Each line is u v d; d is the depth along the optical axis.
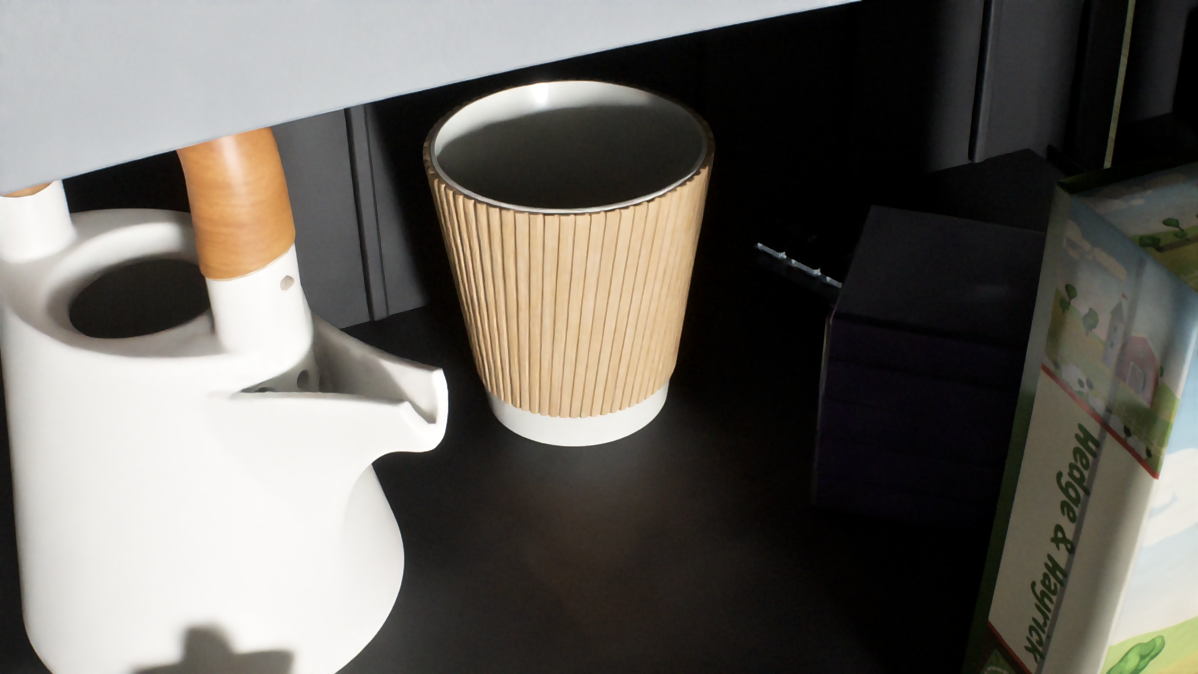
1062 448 0.352
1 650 0.486
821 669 0.475
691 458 0.562
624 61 0.623
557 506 0.543
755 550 0.521
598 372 0.542
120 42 0.108
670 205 0.505
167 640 0.448
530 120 0.576
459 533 0.532
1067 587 0.363
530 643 0.489
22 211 0.446
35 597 0.469
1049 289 0.344
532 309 0.522
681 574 0.513
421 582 0.513
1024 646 0.389
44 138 0.109
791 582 0.508
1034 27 0.709
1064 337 0.341
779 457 0.561
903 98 0.698
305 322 0.423
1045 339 0.350
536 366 0.542
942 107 0.712
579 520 0.536
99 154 0.112
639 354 0.545
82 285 0.456
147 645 0.449
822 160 0.698
